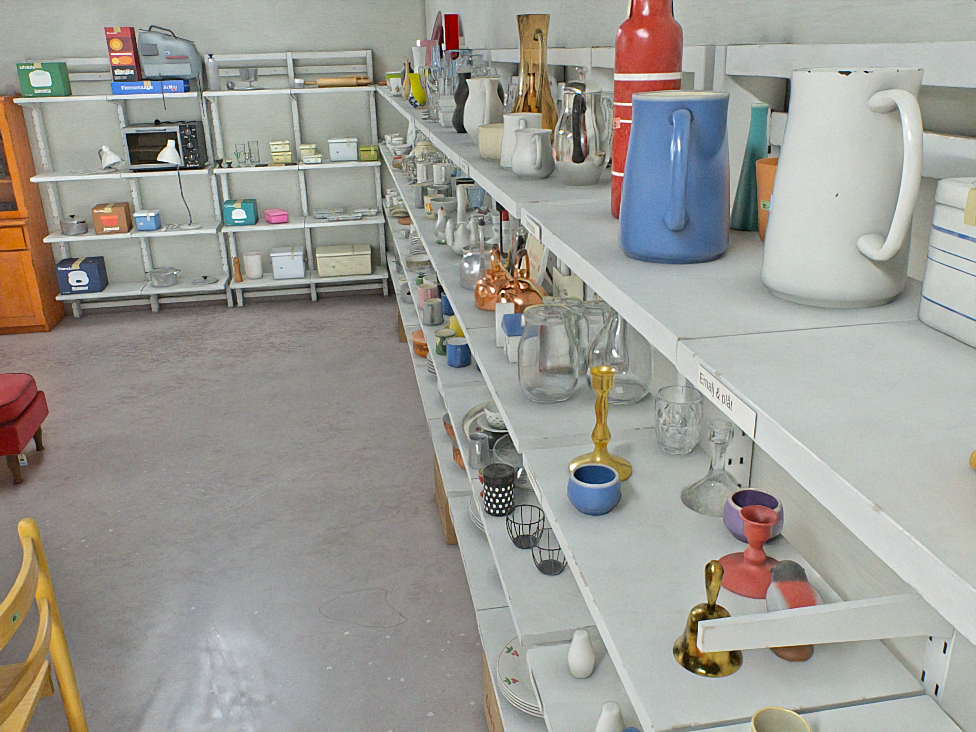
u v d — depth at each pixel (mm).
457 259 2578
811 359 602
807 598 856
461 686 2413
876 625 768
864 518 421
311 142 5893
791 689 836
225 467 3734
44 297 5619
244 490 3532
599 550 1074
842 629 763
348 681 2444
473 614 2719
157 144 5652
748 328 671
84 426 4190
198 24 5521
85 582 2941
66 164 5677
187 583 2919
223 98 5700
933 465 449
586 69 1329
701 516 1145
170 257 6000
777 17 1196
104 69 5519
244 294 6144
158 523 3300
